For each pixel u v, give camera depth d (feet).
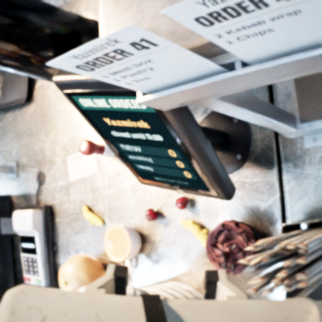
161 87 0.864
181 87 0.827
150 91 0.887
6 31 2.041
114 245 2.265
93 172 2.637
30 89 3.232
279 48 0.674
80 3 2.943
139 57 0.690
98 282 0.847
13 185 3.255
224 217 2.010
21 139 3.239
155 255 2.257
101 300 0.748
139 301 0.751
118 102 1.383
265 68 0.715
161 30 0.782
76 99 1.511
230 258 1.763
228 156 2.014
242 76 0.755
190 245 2.118
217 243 1.806
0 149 3.450
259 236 1.844
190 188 1.701
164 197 2.261
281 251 1.127
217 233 1.781
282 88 1.739
